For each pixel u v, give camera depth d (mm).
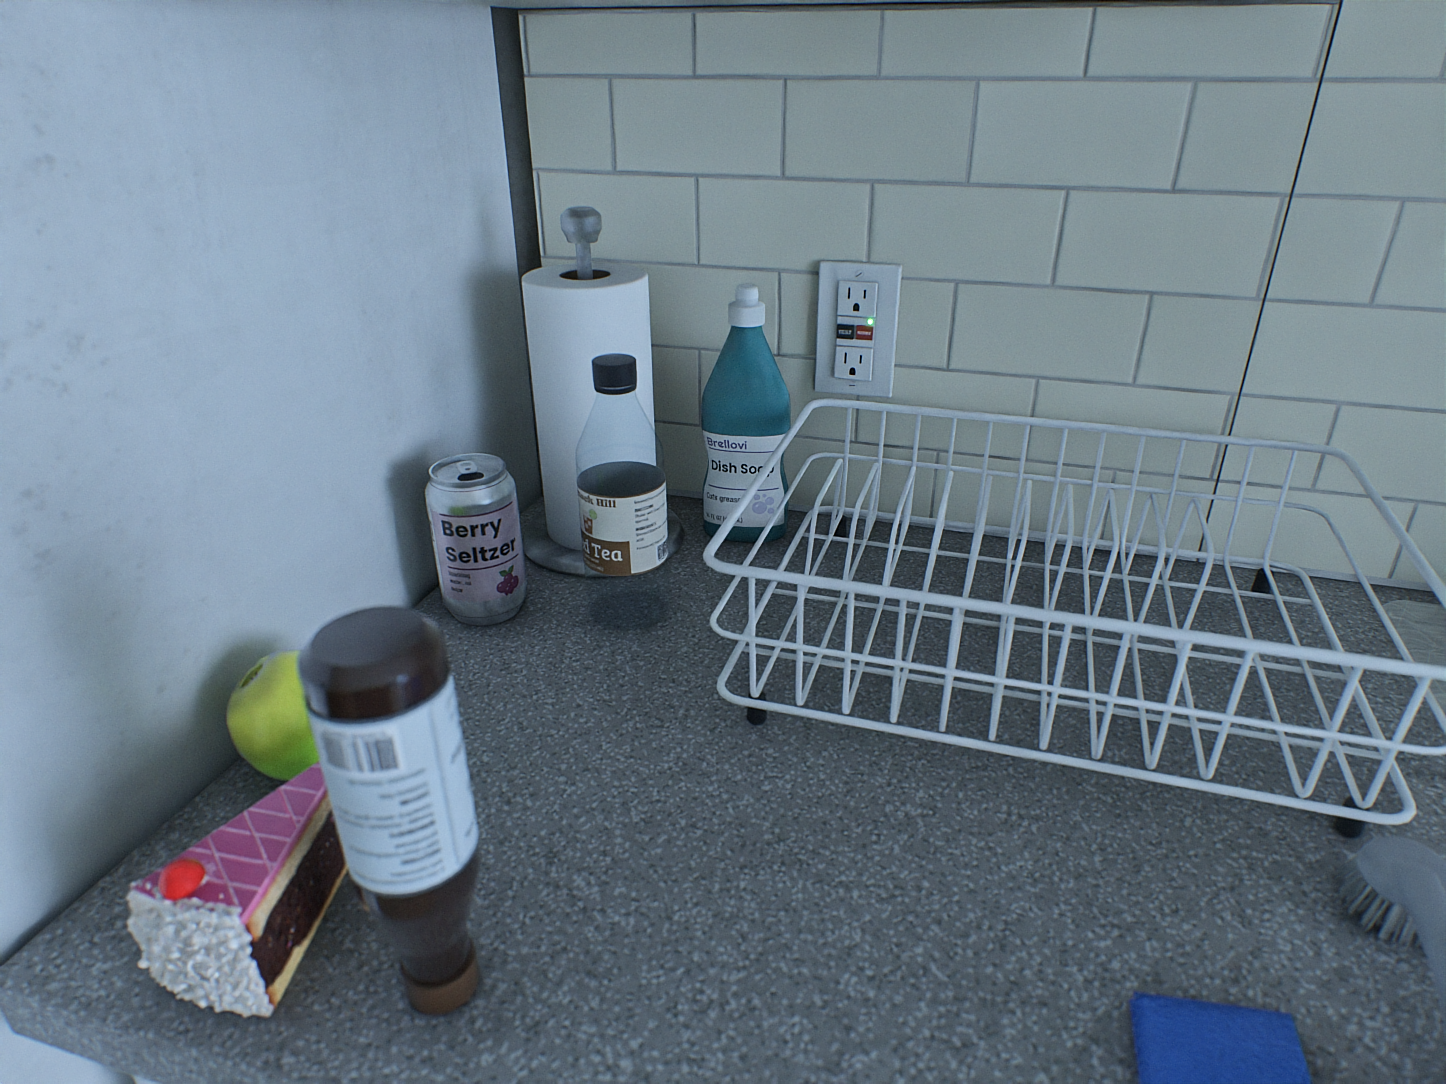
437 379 770
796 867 521
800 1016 441
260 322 583
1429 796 568
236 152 548
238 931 416
